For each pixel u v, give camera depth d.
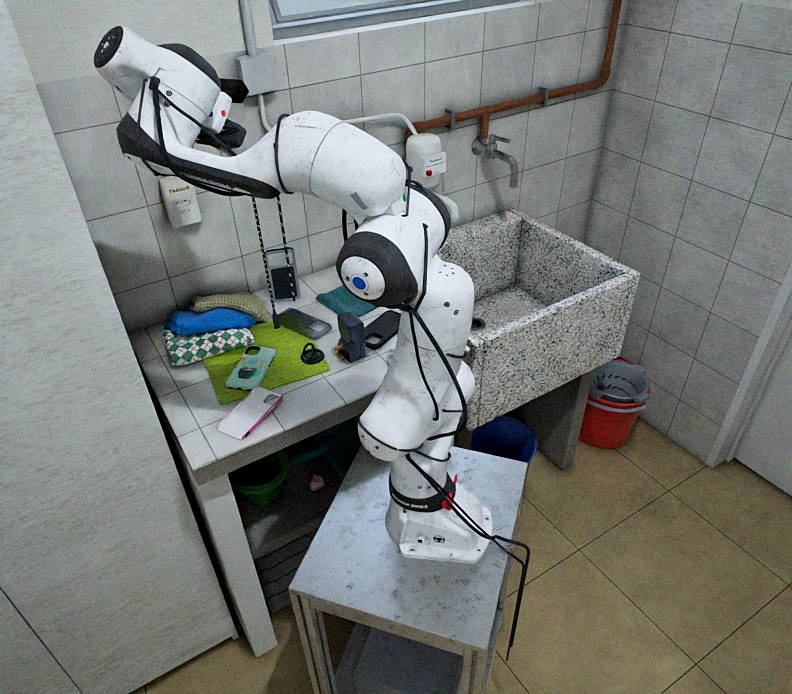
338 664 1.782
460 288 0.876
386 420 1.004
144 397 1.216
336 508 1.336
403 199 0.863
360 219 0.880
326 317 1.637
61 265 1.003
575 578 1.972
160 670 1.700
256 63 1.398
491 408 1.708
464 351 0.977
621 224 2.266
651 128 2.022
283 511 1.686
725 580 1.949
